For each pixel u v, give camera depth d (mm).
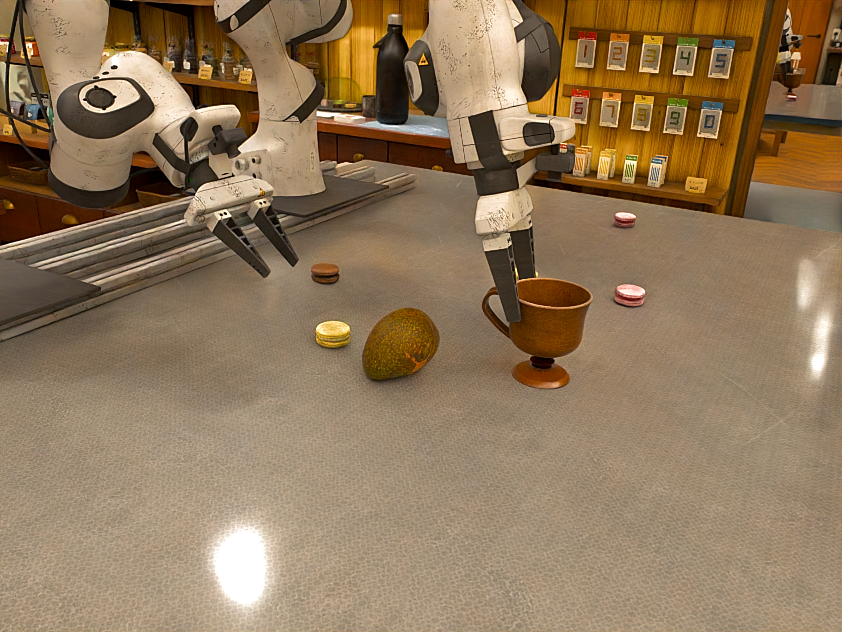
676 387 890
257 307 1060
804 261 1361
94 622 529
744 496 697
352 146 2582
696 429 804
